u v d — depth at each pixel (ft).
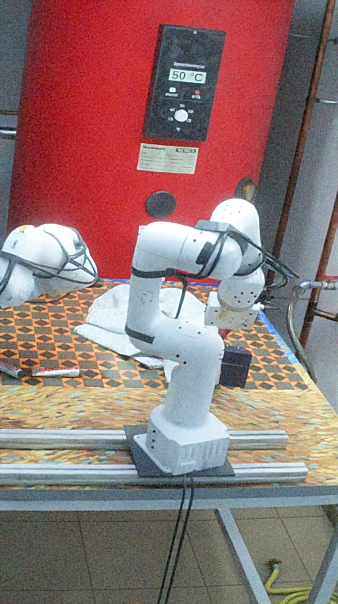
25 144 8.561
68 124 8.031
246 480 5.264
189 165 8.096
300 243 10.863
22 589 7.756
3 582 7.808
